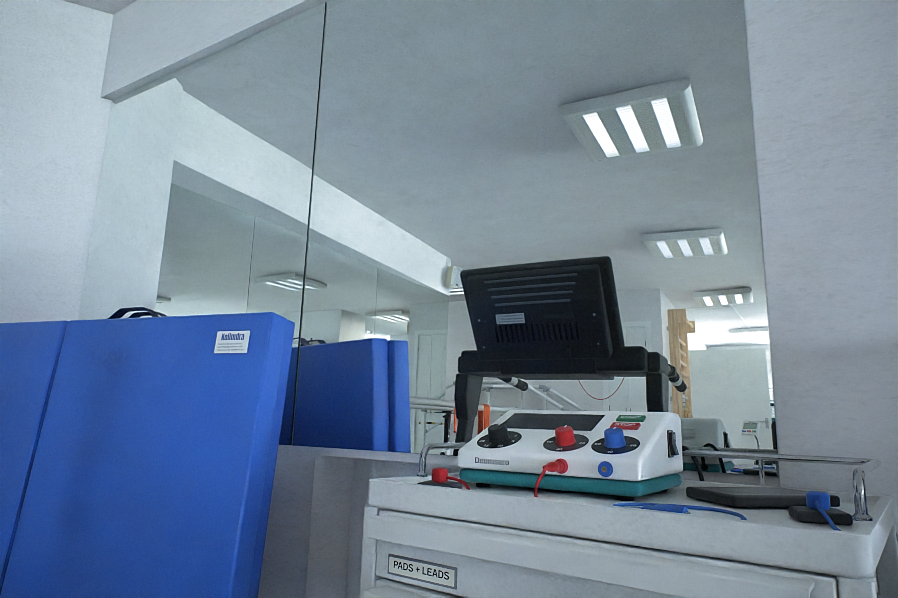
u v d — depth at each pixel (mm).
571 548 604
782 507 744
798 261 962
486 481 863
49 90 2384
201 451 1305
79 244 2343
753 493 749
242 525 1224
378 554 783
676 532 570
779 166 1004
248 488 1245
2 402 1567
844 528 600
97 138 2433
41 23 2410
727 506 748
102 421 1428
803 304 947
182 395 1367
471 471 879
